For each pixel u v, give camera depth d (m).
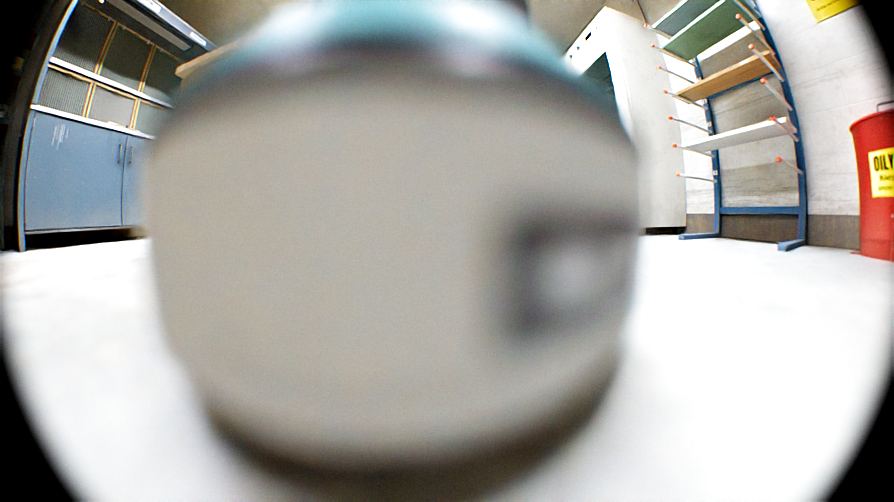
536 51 0.067
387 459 0.060
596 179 0.070
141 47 0.746
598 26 1.261
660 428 0.079
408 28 0.057
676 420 0.079
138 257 0.431
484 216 0.055
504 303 0.056
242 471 0.055
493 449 0.093
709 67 0.822
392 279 0.051
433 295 0.053
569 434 0.096
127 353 0.086
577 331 0.067
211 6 1.159
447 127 0.052
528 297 0.058
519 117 0.057
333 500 0.057
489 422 0.059
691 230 1.179
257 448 0.072
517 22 0.105
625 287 0.083
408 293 0.052
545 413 0.079
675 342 0.158
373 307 0.050
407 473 0.078
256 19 1.603
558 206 0.062
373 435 0.051
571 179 0.064
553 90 0.059
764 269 0.280
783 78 0.371
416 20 0.054
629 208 0.085
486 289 0.056
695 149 0.914
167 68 1.121
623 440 0.081
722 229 0.929
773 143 0.540
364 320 0.050
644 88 1.161
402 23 0.055
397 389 0.052
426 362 0.053
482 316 0.056
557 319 0.063
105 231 0.821
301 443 0.057
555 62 0.072
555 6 1.815
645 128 1.171
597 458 0.075
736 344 0.118
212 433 0.068
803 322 0.087
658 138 1.180
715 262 0.416
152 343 0.116
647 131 1.173
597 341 0.076
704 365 0.114
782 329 0.100
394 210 0.051
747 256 0.418
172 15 0.732
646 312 0.236
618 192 0.078
